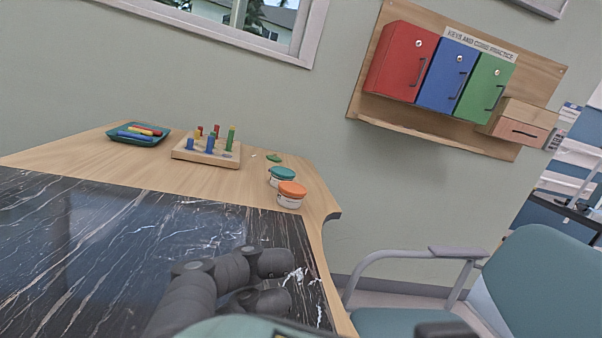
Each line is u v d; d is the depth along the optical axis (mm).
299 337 60
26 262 310
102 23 907
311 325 334
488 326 1575
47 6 869
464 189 1417
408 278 1599
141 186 541
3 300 264
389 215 1402
